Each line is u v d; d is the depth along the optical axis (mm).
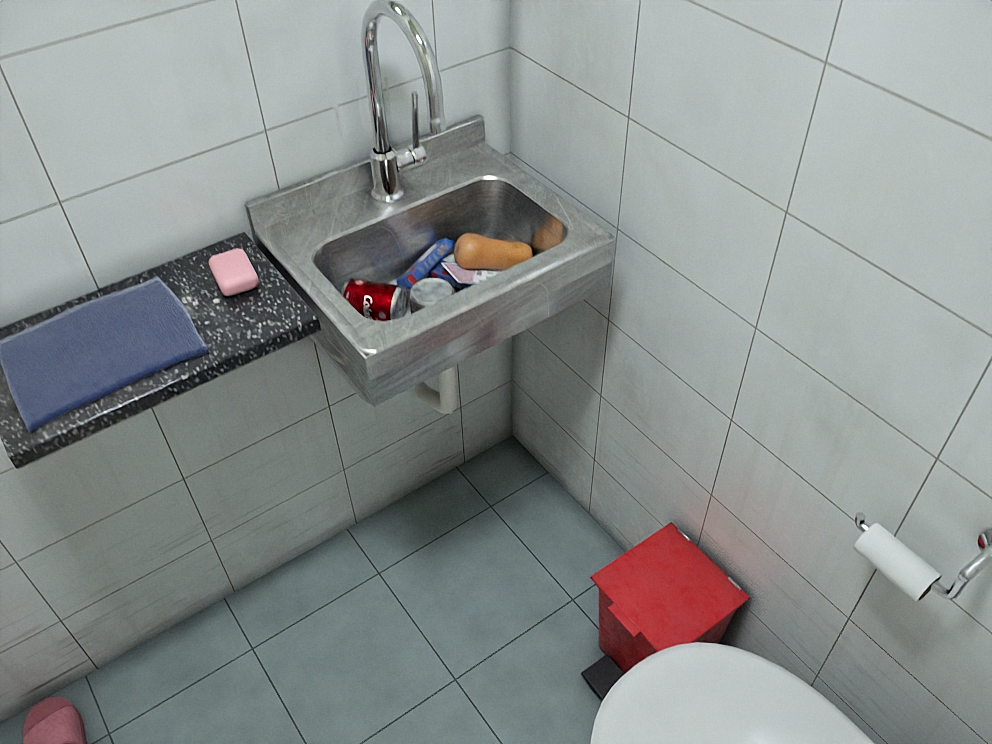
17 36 1001
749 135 1094
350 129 1350
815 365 1175
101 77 1084
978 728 1217
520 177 1431
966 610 1139
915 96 885
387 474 1939
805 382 1206
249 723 1657
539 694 1687
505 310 1257
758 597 1546
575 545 1925
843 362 1130
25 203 1119
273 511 1779
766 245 1153
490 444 2119
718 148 1148
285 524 1827
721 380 1361
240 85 1200
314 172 1357
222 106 1202
